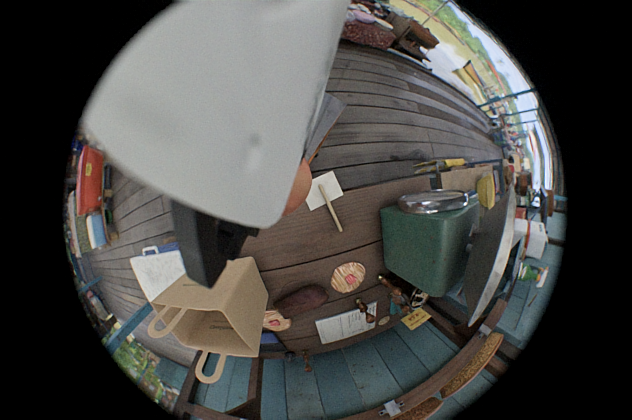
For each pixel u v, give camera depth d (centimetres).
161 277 35.4
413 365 25.1
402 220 26.5
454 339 19.5
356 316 37.4
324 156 110.1
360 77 107.7
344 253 35.3
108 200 59.6
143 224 84.3
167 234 92.4
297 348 36.7
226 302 14.9
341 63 103.1
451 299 37.5
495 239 7.6
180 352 96.0
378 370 30.0
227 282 20.2
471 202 18.1
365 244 36.1
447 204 18.3
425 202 21.1
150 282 33.7
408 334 43.0
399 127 118.6
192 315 20.1
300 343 36.5
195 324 19.3
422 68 114.4
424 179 37.8
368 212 35.3
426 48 74.4
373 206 35.4
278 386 27.6
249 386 19.0
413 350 32.8
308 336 37.0
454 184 43.6
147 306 50.0
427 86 123.0
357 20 55.6
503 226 6.4
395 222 28.9
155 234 89.1
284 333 35.2
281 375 34.2
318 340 37.4
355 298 37.4
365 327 38.9
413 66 114.5
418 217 22.0
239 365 36.9
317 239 33.9
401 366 27.5
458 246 16.4
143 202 82.9
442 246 17.4
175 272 36.9
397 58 106.7
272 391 24.4
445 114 131.1
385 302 39.7
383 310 40.1
